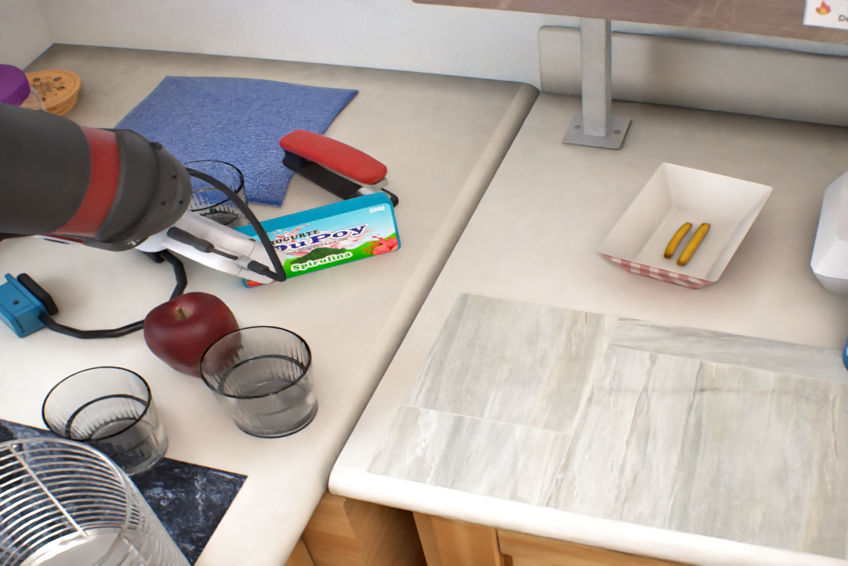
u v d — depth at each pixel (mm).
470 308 1061
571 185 1181
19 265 1168
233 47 1424
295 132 1219
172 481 942
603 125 1217
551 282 1078
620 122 1248
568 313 1045
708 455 911
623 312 1040
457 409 973
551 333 1028
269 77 1387
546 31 1236
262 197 1205
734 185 1105
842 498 866
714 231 1109
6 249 1190
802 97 1197
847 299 1025
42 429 996
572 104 1287
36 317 1080
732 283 1054
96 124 1349
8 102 1158
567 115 1272
